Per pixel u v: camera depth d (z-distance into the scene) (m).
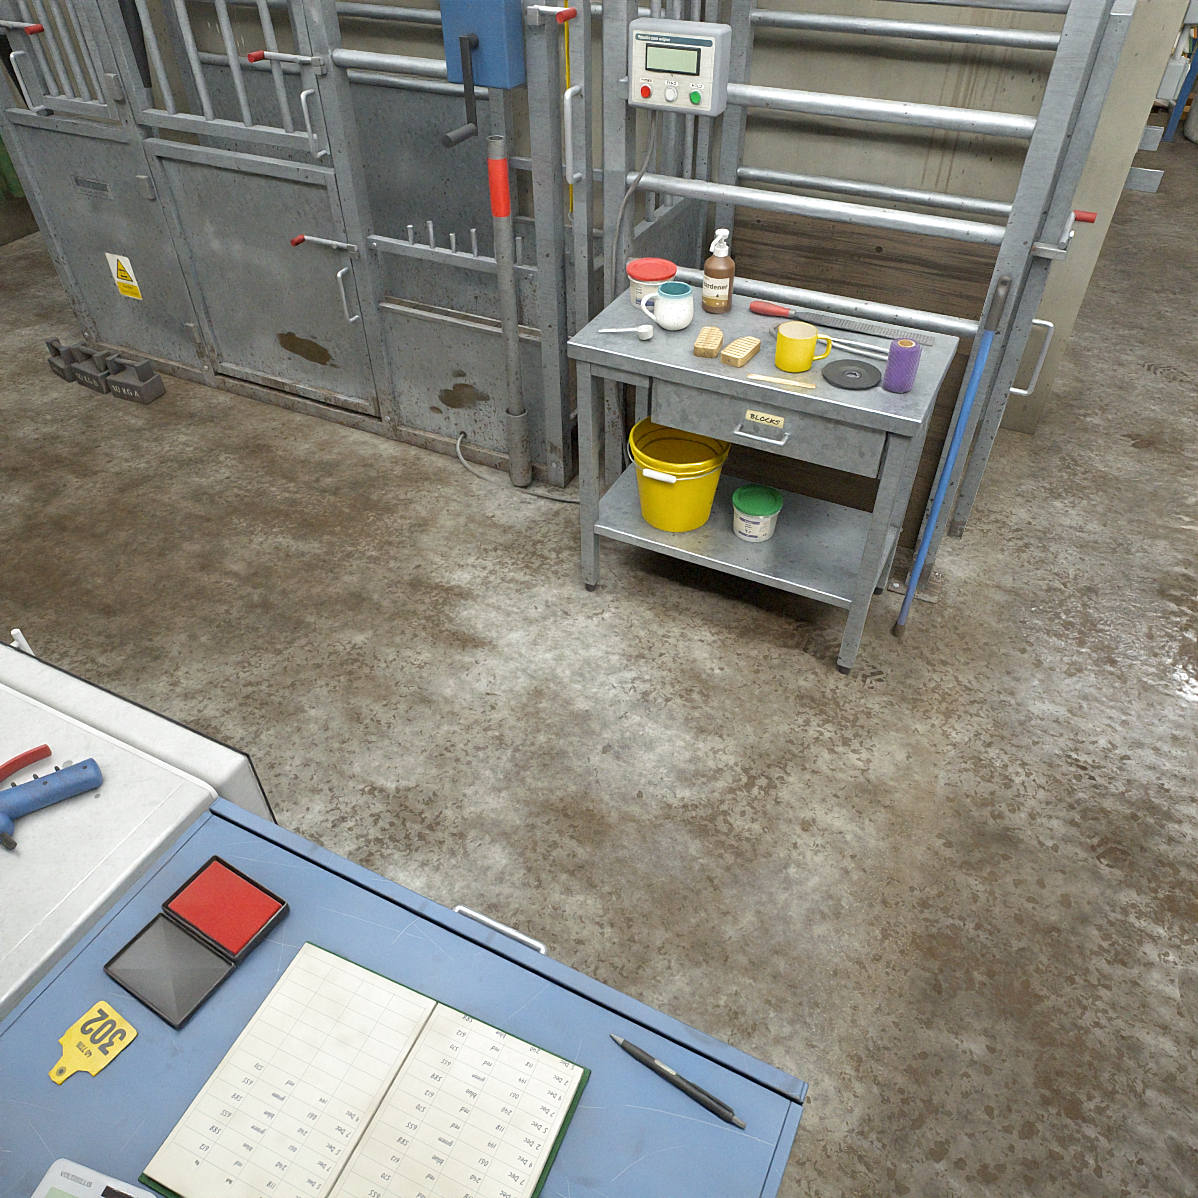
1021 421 3.261
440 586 2.697
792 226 3.071
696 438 2.497
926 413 1.919
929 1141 1.595
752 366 2.054
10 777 1.142
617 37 2.111
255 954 0.914
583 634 2.541
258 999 0.881
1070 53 1.755
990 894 1.943
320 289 3.040
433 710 2.340
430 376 3.053
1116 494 3.004
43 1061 0.840
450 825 2.084
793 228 3.073
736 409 2.075
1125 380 3.559
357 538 2.870
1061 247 1.988
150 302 3.475
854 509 2.539
